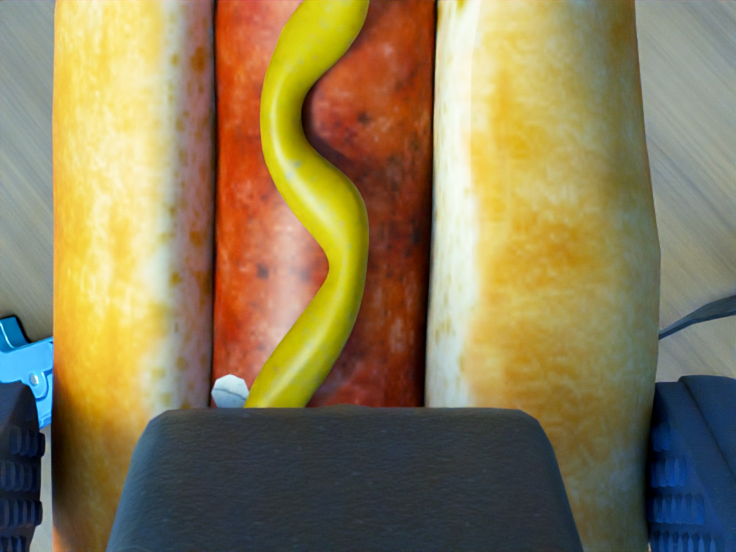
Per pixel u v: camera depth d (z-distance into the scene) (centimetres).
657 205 41.4
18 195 56.2
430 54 16.3
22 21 53.7
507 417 10.0
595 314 16.0
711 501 14.8
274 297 15.9
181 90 15.9
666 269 41.8
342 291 15.3
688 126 40.3
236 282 16.2
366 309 16.0
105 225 16.1
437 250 16.0
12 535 16.5
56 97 17.1
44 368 55.5
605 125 16.1
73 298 16.7
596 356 16.1
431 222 16.6
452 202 15.5
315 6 15.2
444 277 15.8
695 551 15.1
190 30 16.0
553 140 15.6
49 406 55.8
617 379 16.3
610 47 16.3
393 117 16.0
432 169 16.5
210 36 16.3
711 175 40.3
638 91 17.2
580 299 15.9
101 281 16.2
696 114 40.1
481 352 15.6
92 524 16.5
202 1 16.1
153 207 15.8
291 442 9.6
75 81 16.5
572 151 15.8
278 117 15.3
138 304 15.9
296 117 15.4
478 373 15.6
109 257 16.1
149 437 9.8
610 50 16.3
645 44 40.4
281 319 15.9
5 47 54.6
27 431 17.0
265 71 15.8
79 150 16.4
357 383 16.0
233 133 16.2
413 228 16.3
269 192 15.8
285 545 8.4
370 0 15.6
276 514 8.7
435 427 9.8
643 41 40.4
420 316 16.6
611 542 16.6
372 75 15.7
